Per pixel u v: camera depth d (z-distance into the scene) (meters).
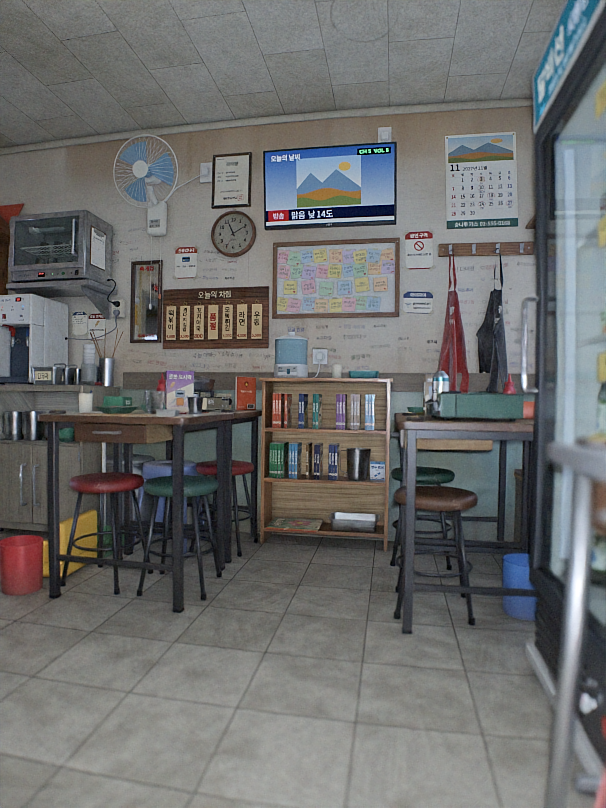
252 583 2.163
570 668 0.778
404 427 1.656
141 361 3.112
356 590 2.095
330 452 2.722
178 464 1.834
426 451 2.812
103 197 3.147
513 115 2.697
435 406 1.753
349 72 2.508
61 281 2.863
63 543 2.136
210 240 3.021
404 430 1.800
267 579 2.215
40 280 2.912
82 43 2.275
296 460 2.749
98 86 2.622
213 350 3.027
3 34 2.186
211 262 3.022
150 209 3.025
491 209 2.726
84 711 1.227
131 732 1.154
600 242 1.003
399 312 2.827
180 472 1.835
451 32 2.189
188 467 2.653
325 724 1.203
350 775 1.028
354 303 2.860
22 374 2.984
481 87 2.595
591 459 0.634
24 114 2.872
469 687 1.363
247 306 2.971
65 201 3.196
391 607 1.920
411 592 1.690
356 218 2.746
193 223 3.039
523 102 2.672
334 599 1.997
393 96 2.710
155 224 3.020
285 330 2.946
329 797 0.966
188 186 3.042
